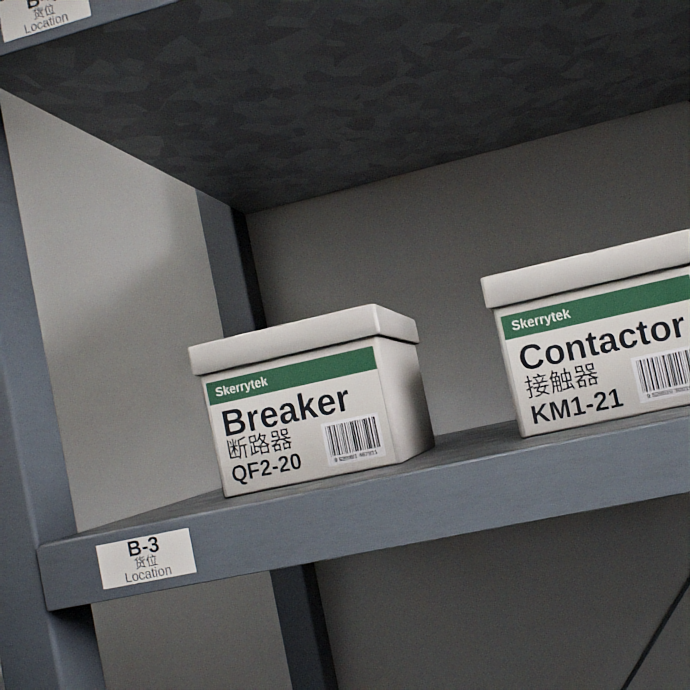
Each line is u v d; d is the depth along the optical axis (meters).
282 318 0.904
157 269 0.930
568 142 0.856
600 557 0.840
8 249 0.483
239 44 0.515
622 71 0.703
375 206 0.889
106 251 0.941
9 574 0.454
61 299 0.949
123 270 0.937
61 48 0.476
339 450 0.502
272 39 0.518
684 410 0.434
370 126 0.707
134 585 0.439
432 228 0.878
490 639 0.857
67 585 0.446
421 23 0.539
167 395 0.924
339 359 0.503
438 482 0.413
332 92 0.619
